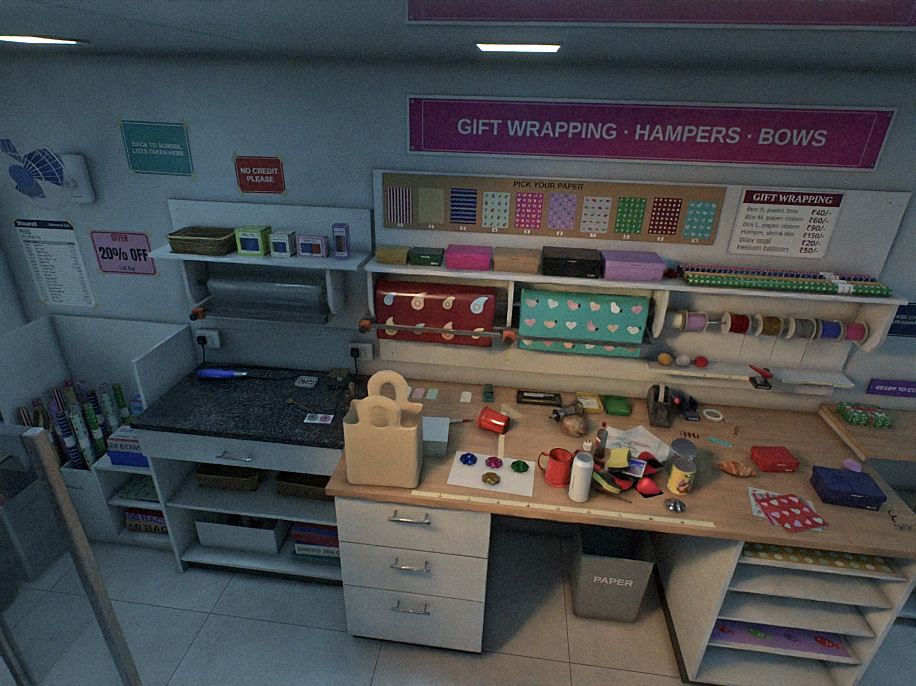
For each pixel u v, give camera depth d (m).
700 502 1.776
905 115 1.794
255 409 2.225
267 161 2.138
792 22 0.753
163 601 2.389
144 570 2.539
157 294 2.477
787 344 2.172
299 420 2.159
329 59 1.947
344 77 1.967
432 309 2.142
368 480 1.801
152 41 1.376
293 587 2.472
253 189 2.196
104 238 2.383
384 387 2.415
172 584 2.471
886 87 1.766
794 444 2.089
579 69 1.858
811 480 1.878
